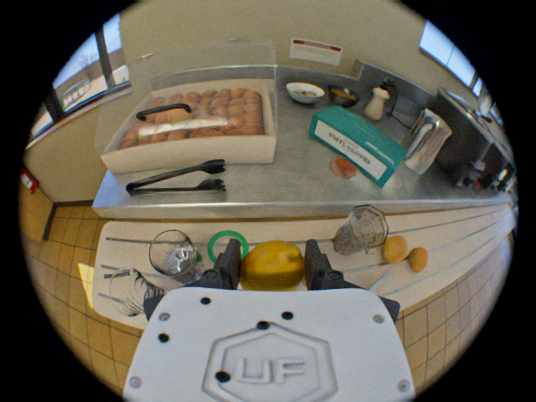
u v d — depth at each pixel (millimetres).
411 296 312
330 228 404
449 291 1006
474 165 328
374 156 366
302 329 54
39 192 838
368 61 520
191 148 348
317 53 521
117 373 521
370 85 594
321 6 322
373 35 397
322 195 373
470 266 338
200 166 365
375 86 594
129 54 388
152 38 366
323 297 70
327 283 97
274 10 353
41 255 822
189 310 61
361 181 403
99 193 339
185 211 355
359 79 550
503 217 499
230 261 118
